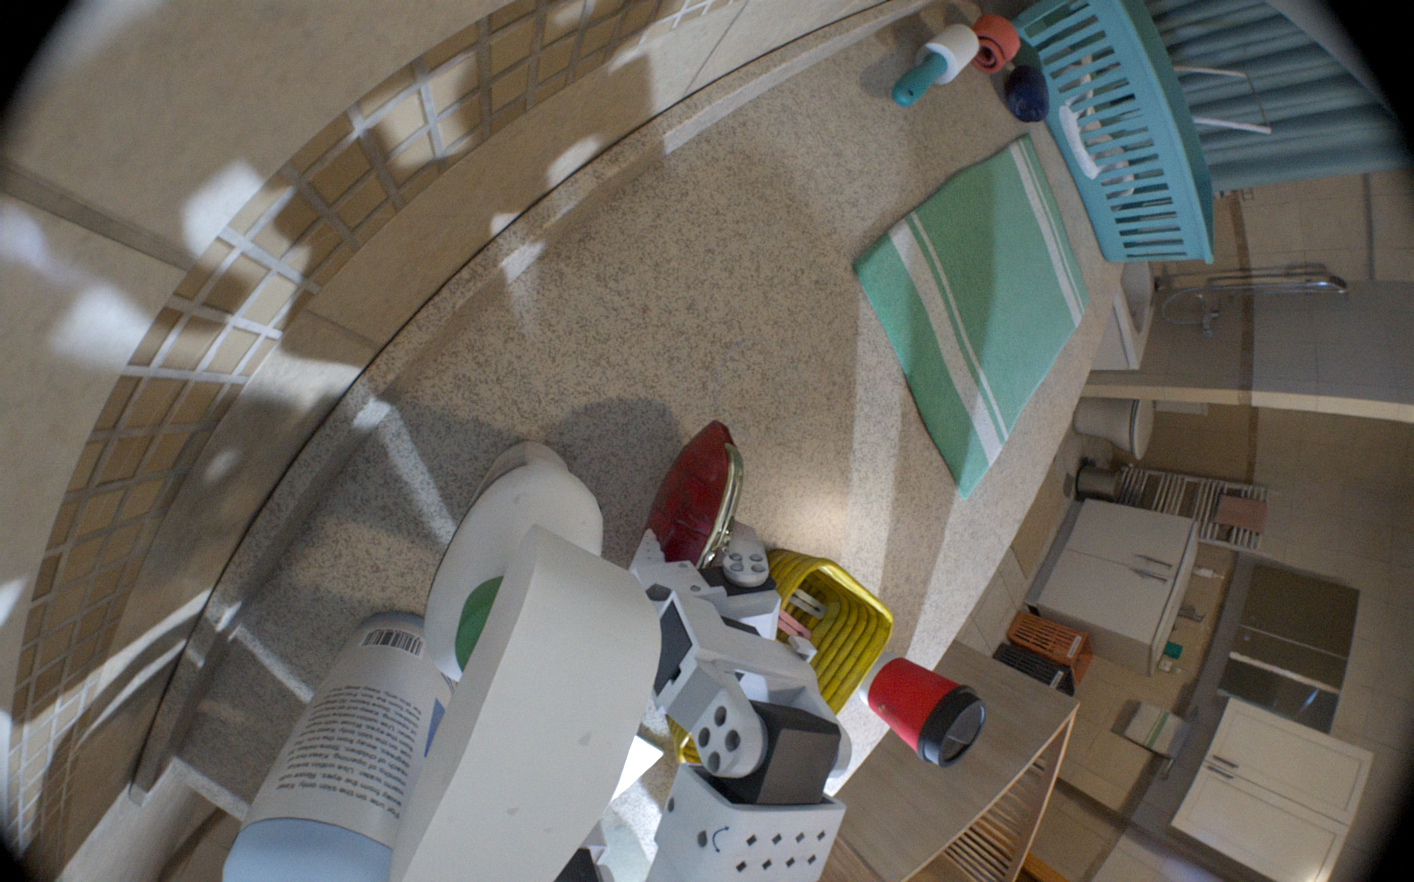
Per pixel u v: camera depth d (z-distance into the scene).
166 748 0.158
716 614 0.169
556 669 0.064
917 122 0.386
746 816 0.104
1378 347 0.523
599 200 0.267
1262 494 1.524
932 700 0.366
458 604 0.125
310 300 0.113
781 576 0.323
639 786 0.360
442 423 0.265
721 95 0.253
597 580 0.082
